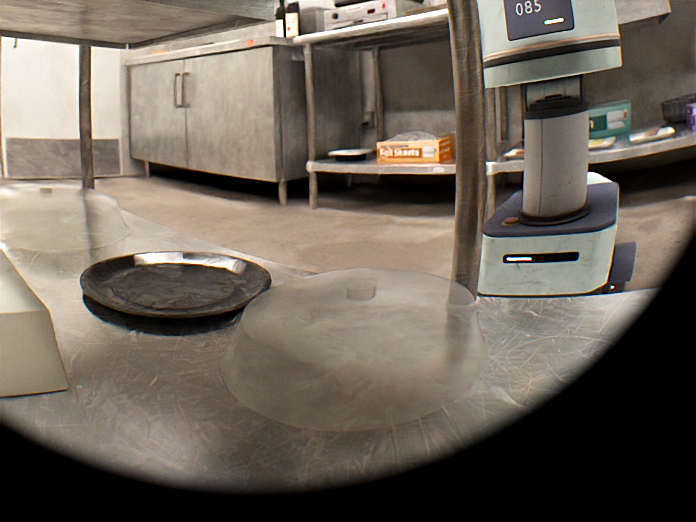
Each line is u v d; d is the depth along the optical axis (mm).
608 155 1160
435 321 426
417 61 2596
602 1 694
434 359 333
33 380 258
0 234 764
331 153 2221
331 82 2606
